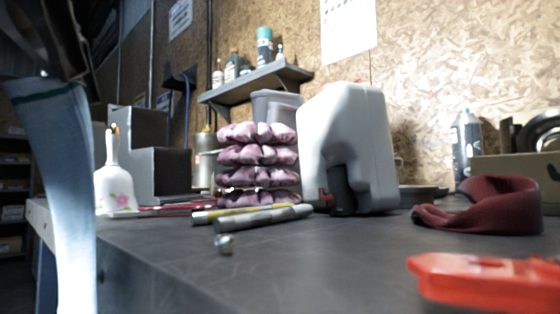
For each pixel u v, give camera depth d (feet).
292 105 2.039
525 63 2.089
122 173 1.463
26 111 0.822
